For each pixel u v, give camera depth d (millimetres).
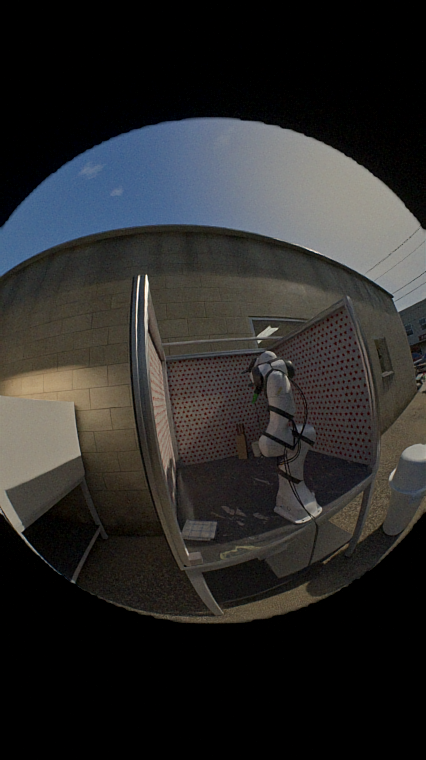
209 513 603
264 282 1953
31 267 1276
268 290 1936
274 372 664
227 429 1405
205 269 1798
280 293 1975
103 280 1505
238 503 657
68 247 1460
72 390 1241
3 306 1072
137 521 1111
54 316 1303
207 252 1870
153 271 1652
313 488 613
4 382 990
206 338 1620
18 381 1067
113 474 1180
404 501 338
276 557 584
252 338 1271
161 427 806
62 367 1251
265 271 2010
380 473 1145
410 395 2739
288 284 2058
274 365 733
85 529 796
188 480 985
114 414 1301
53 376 1209
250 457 1259
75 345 1321
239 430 1425
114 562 619
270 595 317
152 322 694
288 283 2063
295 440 559
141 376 398
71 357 1291
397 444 1462
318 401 1021
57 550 344
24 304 1200
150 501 1197
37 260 1316
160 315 1567
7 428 401
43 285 1308
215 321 1678
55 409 906
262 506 594
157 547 935
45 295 1302
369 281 3023
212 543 403
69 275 1417
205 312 1675
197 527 492
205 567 303
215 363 1499
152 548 913
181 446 1299
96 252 1550
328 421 928
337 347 826
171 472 837
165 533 311
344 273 2682
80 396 1252
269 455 571
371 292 2958
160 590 415
